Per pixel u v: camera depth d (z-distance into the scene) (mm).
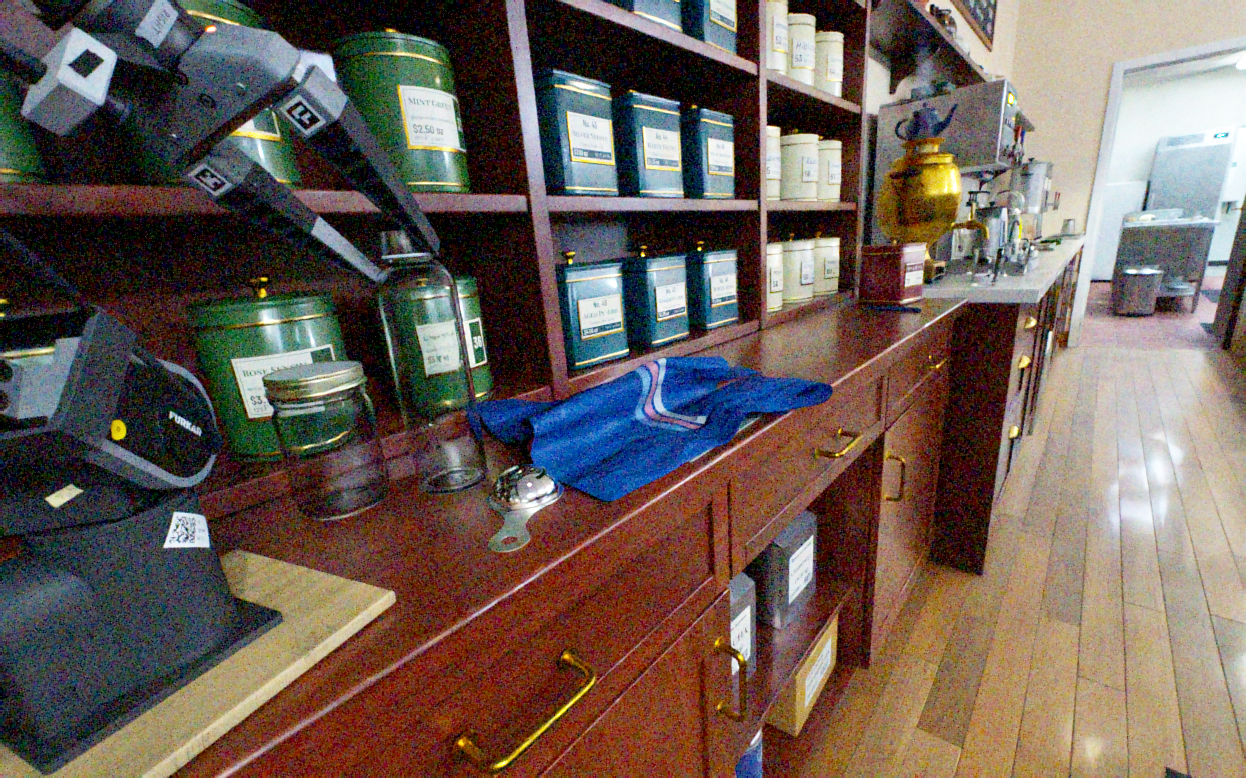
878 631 1260
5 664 217
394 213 385
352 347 698
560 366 728
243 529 436
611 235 1036
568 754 442
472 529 408
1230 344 3999
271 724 246
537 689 412
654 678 529
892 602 1364
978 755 1136
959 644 1436
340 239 419
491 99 649
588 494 451
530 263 686
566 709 378
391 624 308
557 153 702
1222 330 4144
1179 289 5766
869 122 2039
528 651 399
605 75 945
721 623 625
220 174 350
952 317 1275
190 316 478
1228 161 7566
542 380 737
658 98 837
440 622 306
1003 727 1194
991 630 1476
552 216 760
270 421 497
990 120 1773
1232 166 8810
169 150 331
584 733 456
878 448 1083
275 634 292
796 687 1036
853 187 1501
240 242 592
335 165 350
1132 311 5509
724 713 647
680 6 842
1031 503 2109
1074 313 4404
